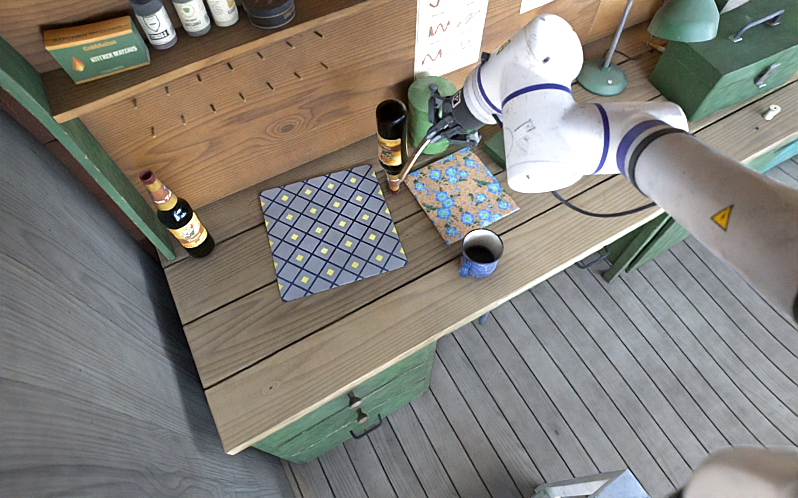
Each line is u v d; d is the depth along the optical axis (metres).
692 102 1.241
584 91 1.334
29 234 0.648
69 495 0.486
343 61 1.021
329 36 0.954
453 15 1.076
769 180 0.415
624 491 0.894
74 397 0.572
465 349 1.763
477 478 1.551
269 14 0.748
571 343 1.772
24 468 0.451
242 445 0.886
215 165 1.067
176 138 0.958
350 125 1.187
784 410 1.643
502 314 1.831
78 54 0.681
